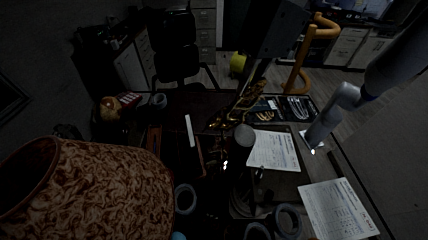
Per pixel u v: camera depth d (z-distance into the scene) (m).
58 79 1.097
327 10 2.169
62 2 1.078
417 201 0.630
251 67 0.263
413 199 0.648
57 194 0.136
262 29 0.191
